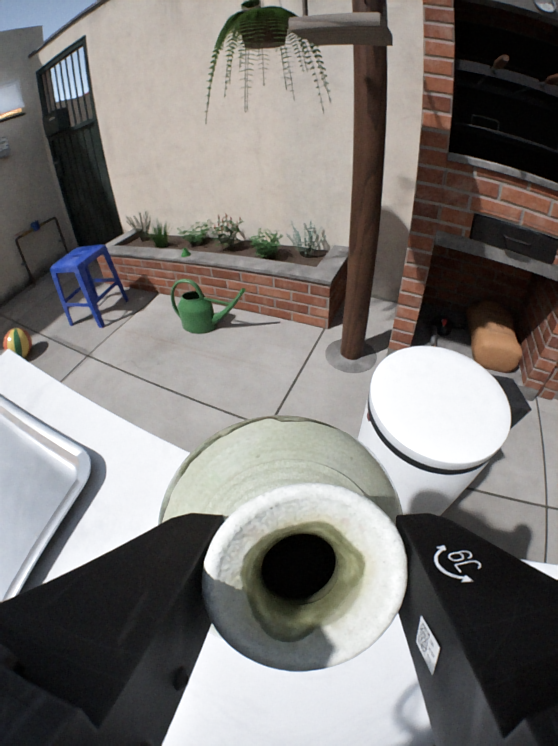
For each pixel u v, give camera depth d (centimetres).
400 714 15.5
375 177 93.6
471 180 83.9
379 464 13.3
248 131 154.5
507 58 41.8
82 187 235.4
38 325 196.9
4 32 100.7
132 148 187.9
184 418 131.6
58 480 34.6
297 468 11.0
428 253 108.7
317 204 170.8
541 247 84.3
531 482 96.1
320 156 150.5
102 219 252.9
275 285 166.5
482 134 100.2
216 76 134.9
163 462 37.5
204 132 163.5
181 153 179.0
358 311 131.6
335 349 157.1
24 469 35.4
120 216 238.1
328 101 127.5
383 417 55.0
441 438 50.0
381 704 16.6
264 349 161.5
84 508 32.3
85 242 285.1
